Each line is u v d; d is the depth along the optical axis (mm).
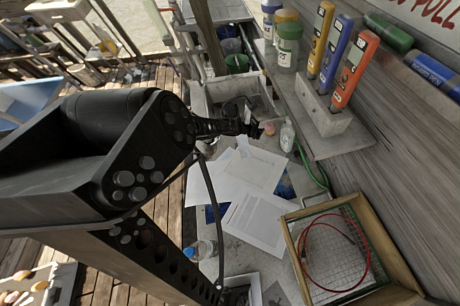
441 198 247
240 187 594
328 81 299
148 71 2565
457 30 179
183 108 146
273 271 464
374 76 304
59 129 105
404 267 333
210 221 533
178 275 151
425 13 201
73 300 1109
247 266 470
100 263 101
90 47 2337
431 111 229
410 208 305
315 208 394
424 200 274
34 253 1247
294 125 370
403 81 193
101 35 2149
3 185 70
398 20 231
